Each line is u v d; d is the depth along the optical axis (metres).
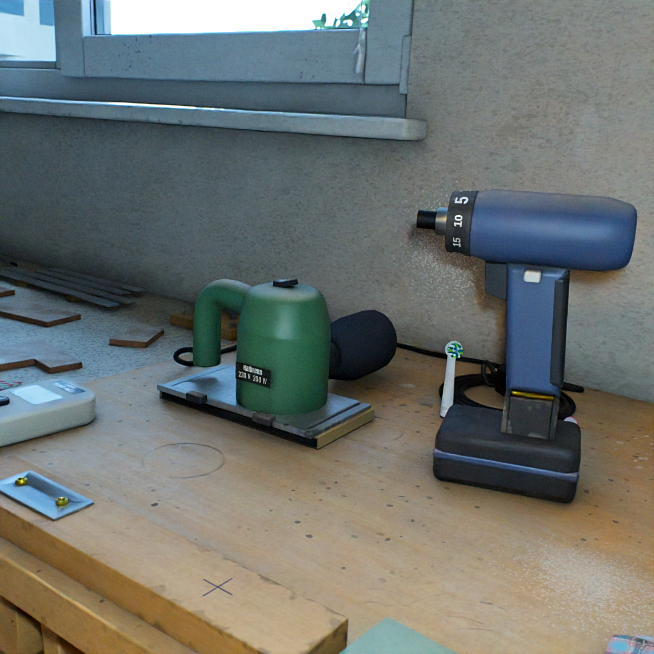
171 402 0.758
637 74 0.790
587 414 0.783
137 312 1.163
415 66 0.937
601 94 0.814
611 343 0.853
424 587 0.479
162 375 0.833
